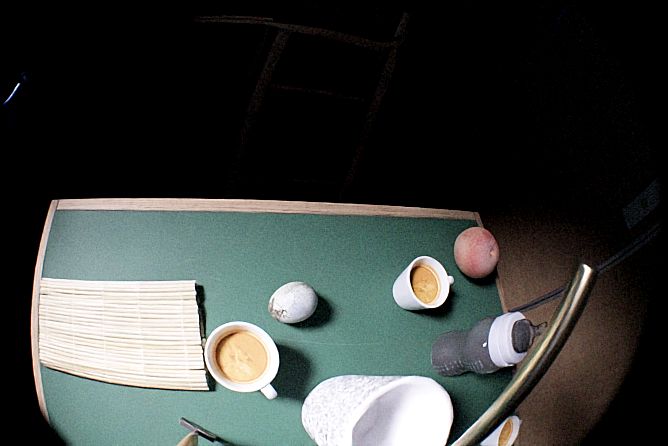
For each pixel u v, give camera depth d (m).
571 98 0.399
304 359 0.258
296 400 0.232
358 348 0.281
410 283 0.301
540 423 0.383
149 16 1.875
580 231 0.429
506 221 0.700
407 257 0.363
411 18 0.526
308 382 0.246
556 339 0.065
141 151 1.064
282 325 0.270
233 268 0.284
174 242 0.273
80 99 1.059
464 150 0.872
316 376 0.252
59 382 0.124
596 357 0.294
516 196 0.659
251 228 0.314
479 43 0.690
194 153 1.157
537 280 0.566
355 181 1.373
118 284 0.217
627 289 0.251
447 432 0.140
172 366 0.201
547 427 0.348
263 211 0.330
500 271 0.713
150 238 0.264
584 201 0.415
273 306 0.251
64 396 0.118
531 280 0.588
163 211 0.285
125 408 0.157
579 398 0.291
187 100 1.314
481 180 0.803
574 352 0.376
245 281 0.281
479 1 0.604
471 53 0.745
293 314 0.247
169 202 0.293
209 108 1.329
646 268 0.196
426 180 1.081
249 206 0.327
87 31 1.505
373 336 0.294
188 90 1.358
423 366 0.290
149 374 0.185
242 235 0.306
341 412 0.149
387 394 0.223
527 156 0.604
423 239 0.389
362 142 0.925
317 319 0.285
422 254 0.375
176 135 1.174
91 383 0.151
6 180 0.590
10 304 0.411
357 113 1.691
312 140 1.426
